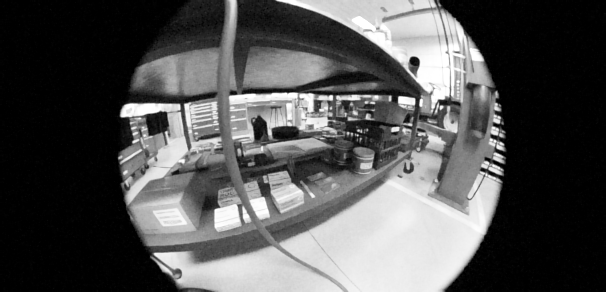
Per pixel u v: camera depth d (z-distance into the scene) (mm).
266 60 460
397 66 424
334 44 304
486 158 751
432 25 1765
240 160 858
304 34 251
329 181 628
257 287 302
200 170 672
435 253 330
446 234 400
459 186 575
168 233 207
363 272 375
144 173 819
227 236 298
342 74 736
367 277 347
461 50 332
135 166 626
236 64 340
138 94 235
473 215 394
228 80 117
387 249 465
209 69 403
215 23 137
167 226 206
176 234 223
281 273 387
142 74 140
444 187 706
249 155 952
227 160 153
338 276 375
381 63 437
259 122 1378
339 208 809
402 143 1018
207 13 101
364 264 414
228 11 75
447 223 469
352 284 328
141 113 1439
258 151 1040
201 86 646
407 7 1576
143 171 802
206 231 288
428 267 279
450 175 658
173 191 263
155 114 485
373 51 338
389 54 331
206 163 775
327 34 268
